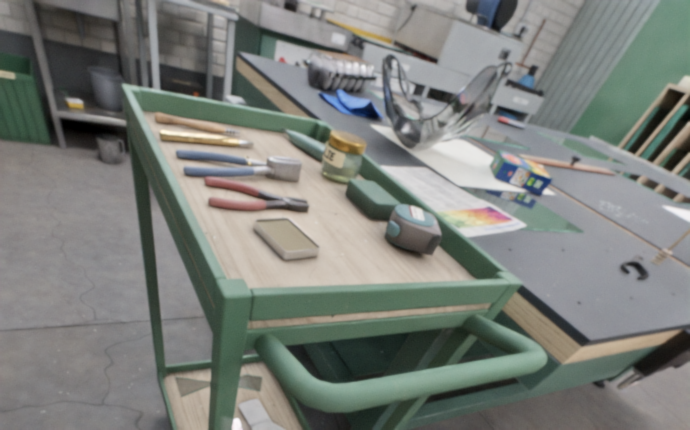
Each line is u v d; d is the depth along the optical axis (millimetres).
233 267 380
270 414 1151
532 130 1659
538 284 519
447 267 507
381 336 1530
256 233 440
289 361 312
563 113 3583
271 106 1038
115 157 2350
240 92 1206
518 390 1522
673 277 699
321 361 1381
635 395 2064
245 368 1253
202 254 332
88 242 1772
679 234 965
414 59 2471
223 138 595
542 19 3261
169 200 421
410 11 2668
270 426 1095
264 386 1221
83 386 1245
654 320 535
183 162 524
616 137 2971
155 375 1349
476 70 2684
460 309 457
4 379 1192
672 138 2581
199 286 374
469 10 2796
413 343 921
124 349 1393
